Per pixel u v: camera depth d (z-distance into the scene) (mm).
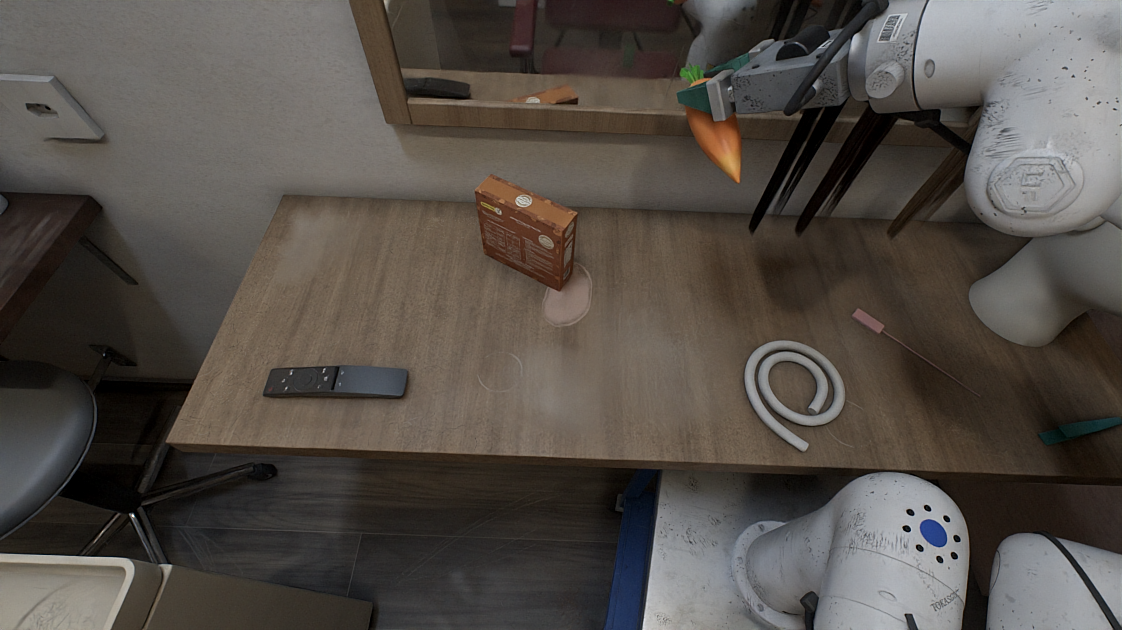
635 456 577
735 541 680
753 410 613
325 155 728
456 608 1179
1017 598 358
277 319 665
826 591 414
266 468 1301
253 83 634
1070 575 347
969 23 297
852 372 646
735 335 672
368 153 722
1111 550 950
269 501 1300
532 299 695
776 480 727
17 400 869
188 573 533
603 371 636
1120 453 596
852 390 631
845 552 420
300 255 727
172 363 1329
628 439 588
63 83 642
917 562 388
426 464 1364
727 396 622
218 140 710
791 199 774
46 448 828
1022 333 667
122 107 669
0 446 825
